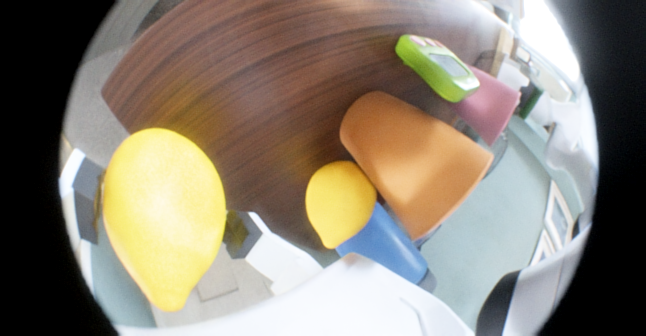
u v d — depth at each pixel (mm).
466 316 228
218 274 455
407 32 85
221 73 55
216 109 65
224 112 68
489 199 421
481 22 104
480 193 446
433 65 68
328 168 122
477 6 78
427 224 66
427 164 68
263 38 55
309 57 72
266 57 62
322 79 86
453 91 68
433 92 155
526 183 383
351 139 110
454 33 103
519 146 489
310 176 144
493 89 89
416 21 80
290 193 145
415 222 73
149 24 209
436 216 62
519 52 358
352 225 109
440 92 74
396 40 87
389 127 87
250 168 102
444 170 62
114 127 343
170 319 276
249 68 61
